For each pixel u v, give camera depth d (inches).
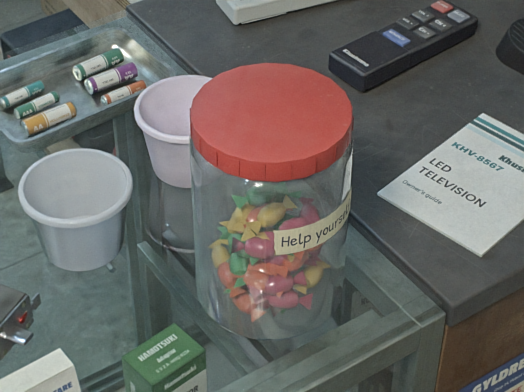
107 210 33.84
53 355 30.17
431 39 43.19
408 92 42.21
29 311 33.52
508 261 35.84
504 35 43.53
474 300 34.97
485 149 39.65
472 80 42.78
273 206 32.70
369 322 34.80
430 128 40.67
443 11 44.50
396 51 42.50
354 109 41.46
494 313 36.54
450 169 38.87
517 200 37.74
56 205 36.55
